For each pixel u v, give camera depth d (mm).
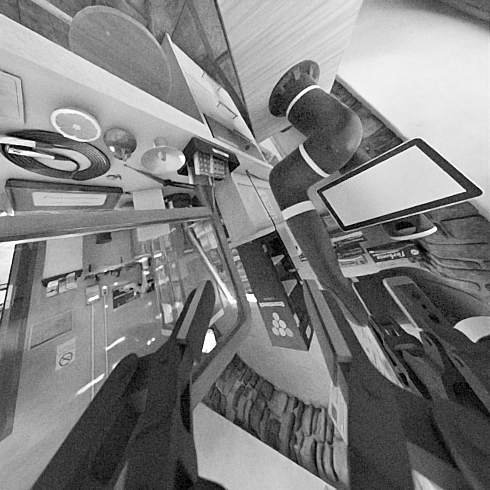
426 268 1014
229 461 1244
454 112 698
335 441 1167
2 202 439
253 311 1984
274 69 460
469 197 278
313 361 1489
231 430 1449
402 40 820
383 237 1194
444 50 724
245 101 527
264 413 1533
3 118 273
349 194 425
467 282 726
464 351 96
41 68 236
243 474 1144
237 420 1588
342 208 441
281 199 485
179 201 793
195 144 466
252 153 865
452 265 769
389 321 177
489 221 658
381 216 375
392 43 846
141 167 520
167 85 606
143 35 460
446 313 251
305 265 1576
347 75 981
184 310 88
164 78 580
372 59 901
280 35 384
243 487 1083
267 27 359
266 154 1326
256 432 1460
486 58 649
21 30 253
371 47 906
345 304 346
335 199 453
